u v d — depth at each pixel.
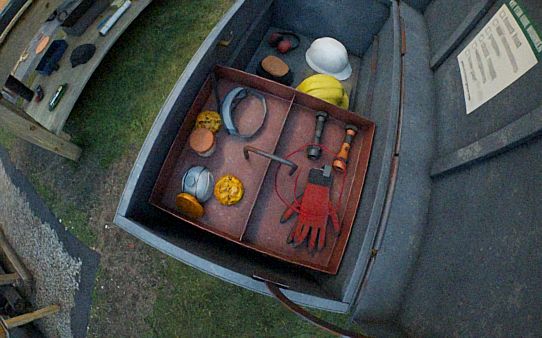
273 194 0.671
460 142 0.392
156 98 1.095
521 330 0.078
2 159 0.866
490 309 0.158
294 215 0.660
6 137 0.917
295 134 0.724
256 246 0.603
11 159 0.888
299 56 1.116
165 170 0.606
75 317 0.717
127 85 1.105
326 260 0.632
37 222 0.835
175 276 0.885
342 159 0.670
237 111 0.729
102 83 1.099
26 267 0.725
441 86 0.518
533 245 0.128
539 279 0.092
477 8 0.293
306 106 0.745
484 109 0.314
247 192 0.666
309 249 0.607
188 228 0.806
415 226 0.448
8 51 0.298
